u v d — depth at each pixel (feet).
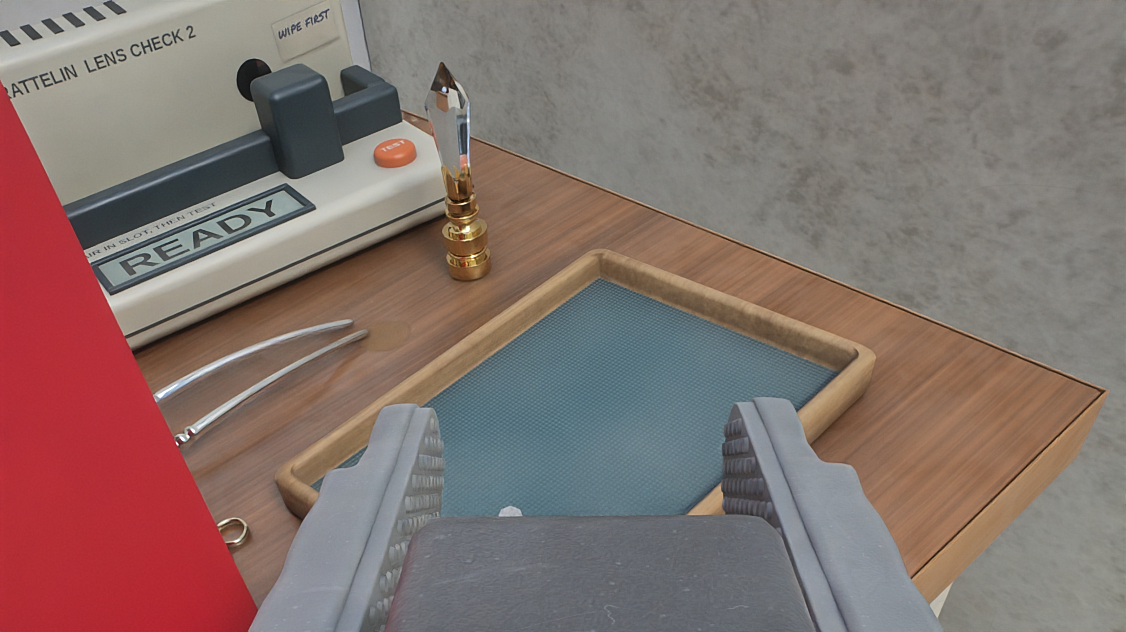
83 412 0.626
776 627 0.208
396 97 1.388
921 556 0.894
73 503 0.644
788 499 0.481
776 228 1.502
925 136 1.234
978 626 1.678
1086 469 1.341
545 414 1.058
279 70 1.292
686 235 1.298
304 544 0.462
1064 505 1.402
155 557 0.730
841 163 1.348
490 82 1.798
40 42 1.219
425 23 1.837
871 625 0.383
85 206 1.243
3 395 0.570
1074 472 1.358
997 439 0.982
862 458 0.986
